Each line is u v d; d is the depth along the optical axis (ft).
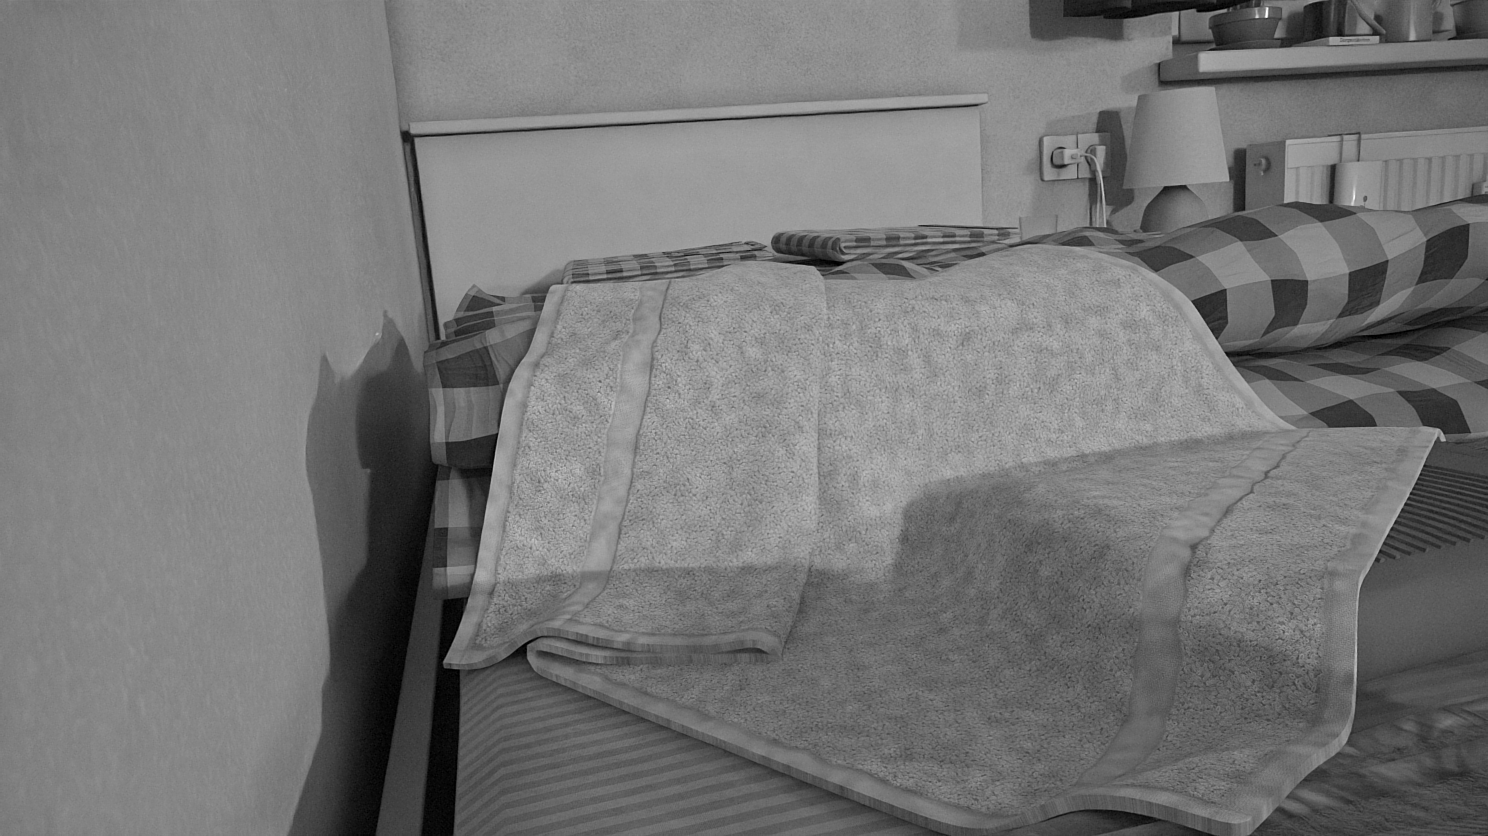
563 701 1.442
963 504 1.713
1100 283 2.000
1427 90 6.851
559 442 1.698
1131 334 1.972
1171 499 1.435
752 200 5.731
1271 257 2.091
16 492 0.701
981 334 1.869
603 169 5.506
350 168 2.867
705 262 4.476
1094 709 1.216
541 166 5.425
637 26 5.553
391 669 2.456
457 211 5.362
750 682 1.398
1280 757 0.974
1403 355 2.376
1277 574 1.176
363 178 3.177
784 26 5.745
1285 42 7.049
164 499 0.998
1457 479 1.473
